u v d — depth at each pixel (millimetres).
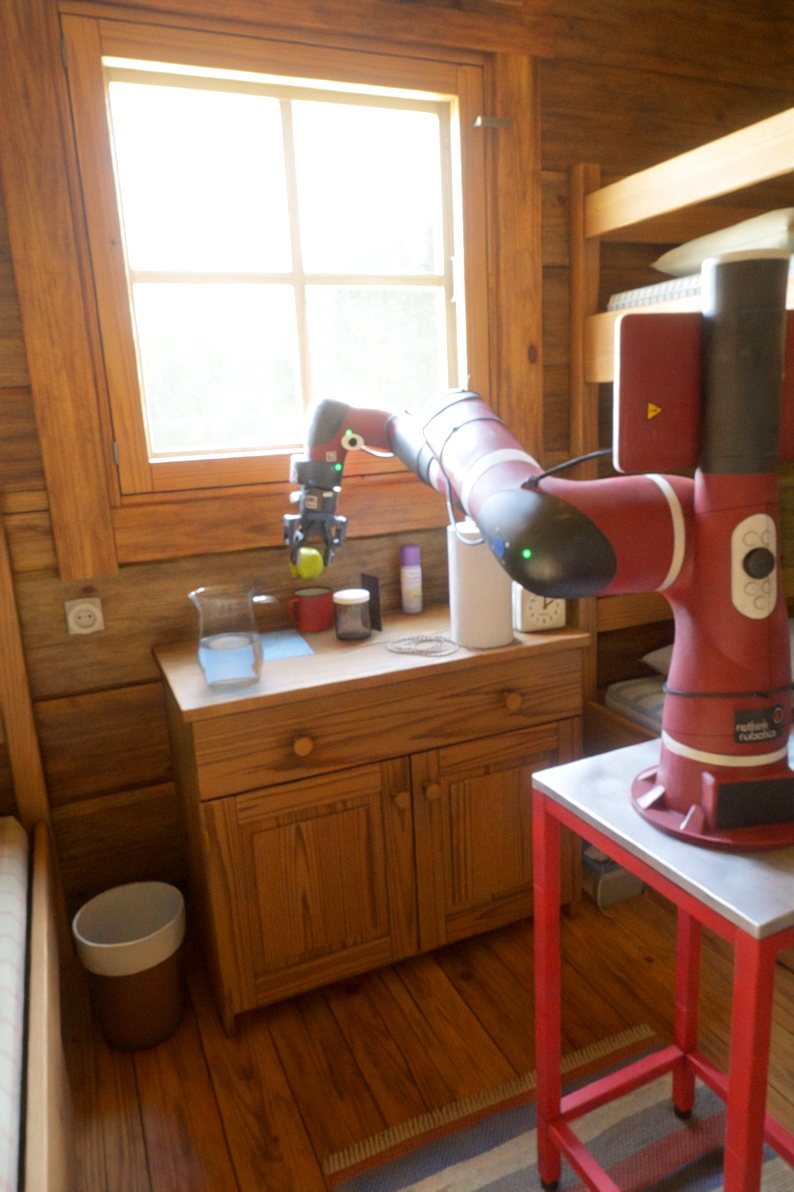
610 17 1857
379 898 1579
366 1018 1552
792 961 1599
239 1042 1509
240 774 1406
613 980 1620
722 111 2027
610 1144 1261
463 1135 1290
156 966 1461
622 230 1934
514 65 1768
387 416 1609
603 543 863
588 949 1714
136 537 1646
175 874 1838
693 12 1940
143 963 1438
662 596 2203
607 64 1886
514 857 1688
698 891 802
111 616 1673
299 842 1480
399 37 1658
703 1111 1311
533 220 1857
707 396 836
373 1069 1432
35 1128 927
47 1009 1127
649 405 843
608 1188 1054
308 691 1413
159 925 1613
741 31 2004
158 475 1655
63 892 1730
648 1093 1350
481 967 1676
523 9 1748
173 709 1586
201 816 1404
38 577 1605
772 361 803
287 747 1431
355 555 1863
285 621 1826
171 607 1719
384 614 1872
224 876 1431
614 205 1771
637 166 1961
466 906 1668
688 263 1810
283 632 1759
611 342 1842
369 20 1626
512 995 1593
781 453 889
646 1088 1360
